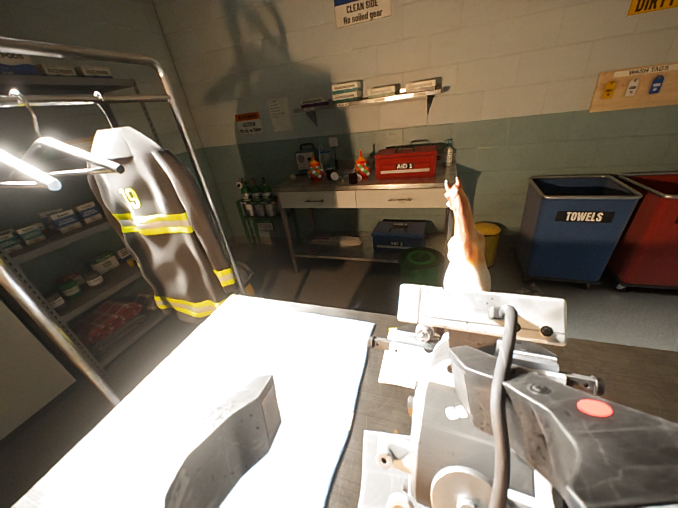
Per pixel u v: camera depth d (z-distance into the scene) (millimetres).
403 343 256
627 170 2014
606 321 1788
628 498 51
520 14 1784
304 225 3178
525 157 2170
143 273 1161
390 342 259
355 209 2869
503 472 88
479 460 113
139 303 2339
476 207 2479
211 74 2622
